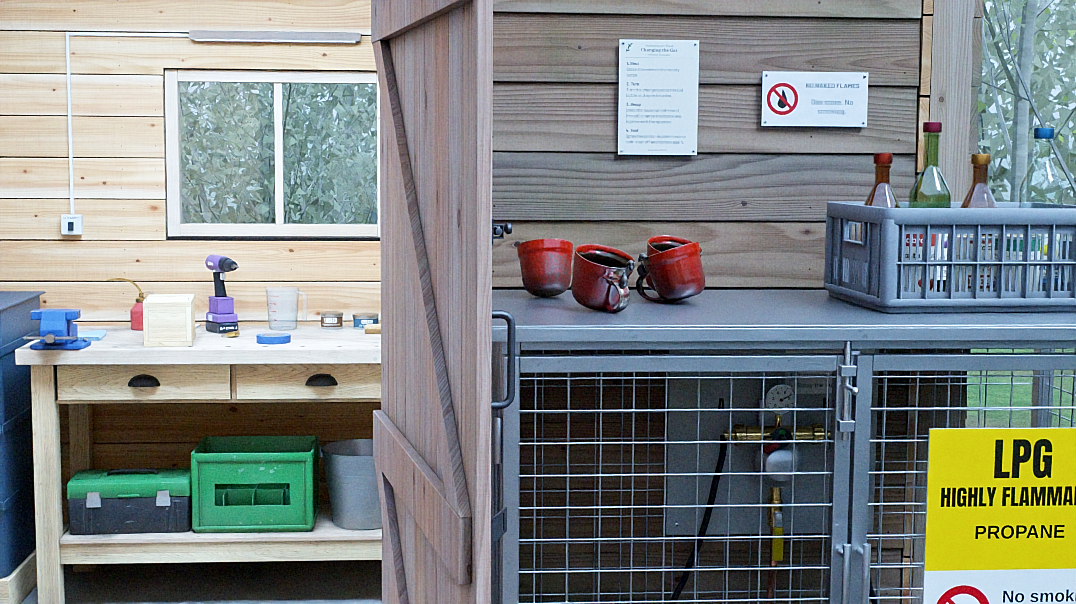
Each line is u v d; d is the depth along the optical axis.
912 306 2.327
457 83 1.910
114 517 4.775
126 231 5.179
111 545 4.741
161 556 4.757
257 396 4.711
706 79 2.677
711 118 2.688
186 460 5.287
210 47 5.133
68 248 5.170
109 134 5.139
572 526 2.751
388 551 2.492
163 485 4.783
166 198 5.208
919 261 2.327
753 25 2.676
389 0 2.344
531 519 2.744
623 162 2.684
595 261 2.381
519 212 2.676
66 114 5.119
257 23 5.135
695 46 2.663
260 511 4.810
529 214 2.678
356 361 4.667
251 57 5.147
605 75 2.662
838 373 2.203
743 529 2.742
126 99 5.129
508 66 2.647
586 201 2.684
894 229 2.309
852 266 2.477
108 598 4.897
